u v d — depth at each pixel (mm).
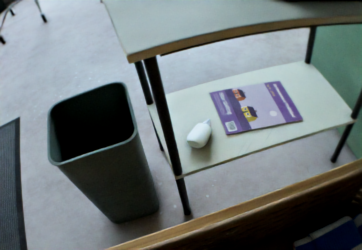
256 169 1260
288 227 481
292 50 1564
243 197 1216
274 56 1554
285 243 484
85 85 1664
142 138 1420
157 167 1338
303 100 1014
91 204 1311
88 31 1960
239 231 431
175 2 565
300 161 1244
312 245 421
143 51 498
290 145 1285
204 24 508
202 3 549
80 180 897
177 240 407
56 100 1653
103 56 1768
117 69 1681
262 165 1264
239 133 989
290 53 1553
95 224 1268
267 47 1597
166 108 690
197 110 1057
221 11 525
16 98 1750
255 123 993
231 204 1212
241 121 1004
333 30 965
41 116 1617
